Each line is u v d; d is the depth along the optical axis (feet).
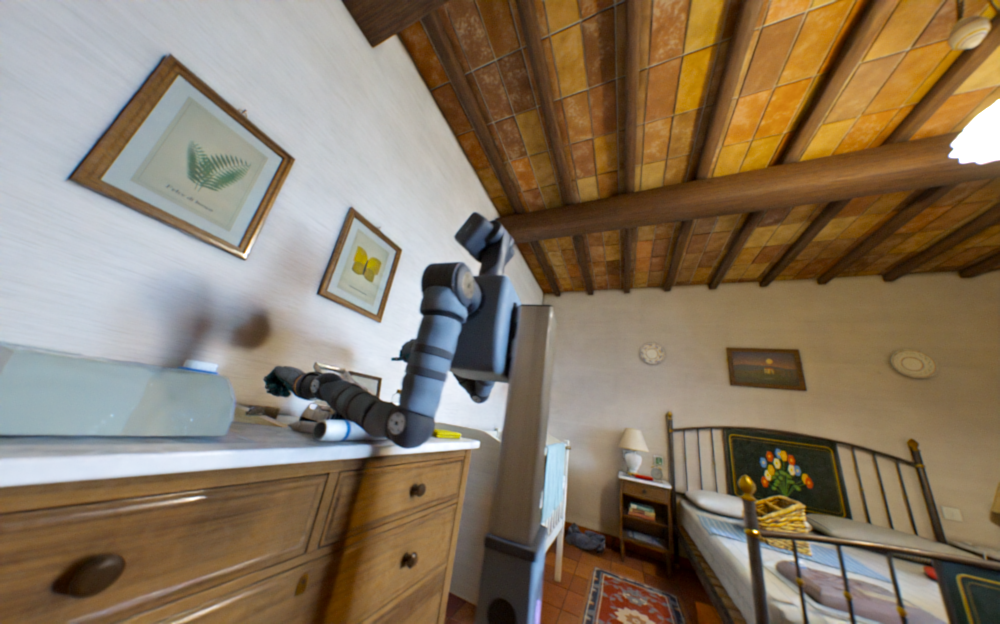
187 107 2.455
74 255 1.968
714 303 10.252
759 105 4.944
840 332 8.588
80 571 0.977
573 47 4.568
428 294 1.663
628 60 4.448
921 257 7.495
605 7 4.087
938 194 5.753
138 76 2.222
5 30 1.745
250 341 2.897
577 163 6.562
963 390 7.246
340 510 1.963
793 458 7.969
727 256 8.628
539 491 1.807
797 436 8.206
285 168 3.129
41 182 1.855
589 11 4.149
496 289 1.973
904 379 7.727
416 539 2.687
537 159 6.613
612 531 9.222
